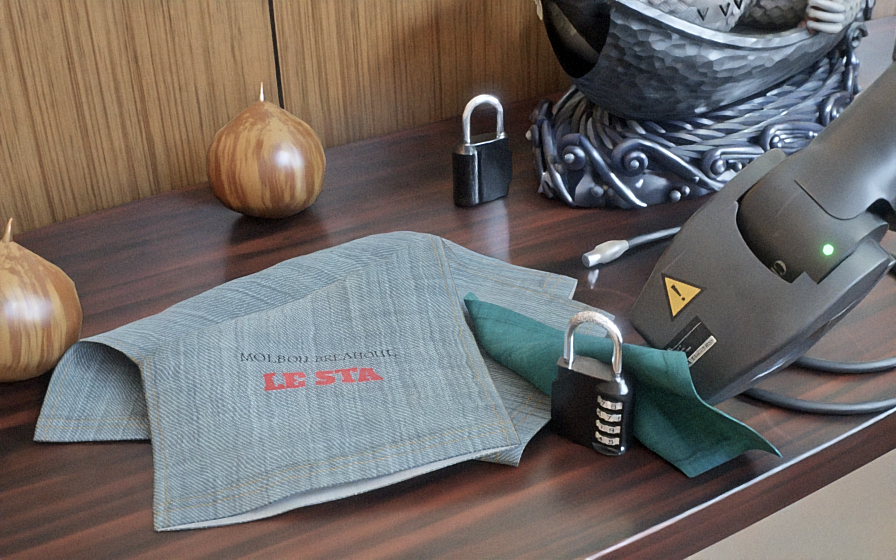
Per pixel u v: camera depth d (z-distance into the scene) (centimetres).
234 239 75.4
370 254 69.4
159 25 75.8
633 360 53.4
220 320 64.2
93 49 74.2
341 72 84.9
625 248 71.7
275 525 52.1
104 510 53.0
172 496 53.4
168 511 52.5
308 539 51.2
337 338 62.1
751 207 53.1
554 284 68.9
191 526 51.8
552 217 76.6
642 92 74.3
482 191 78.2
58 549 50.6
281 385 58.2
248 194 73.4
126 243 75.5
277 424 56.0
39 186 76.9
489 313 62.9
